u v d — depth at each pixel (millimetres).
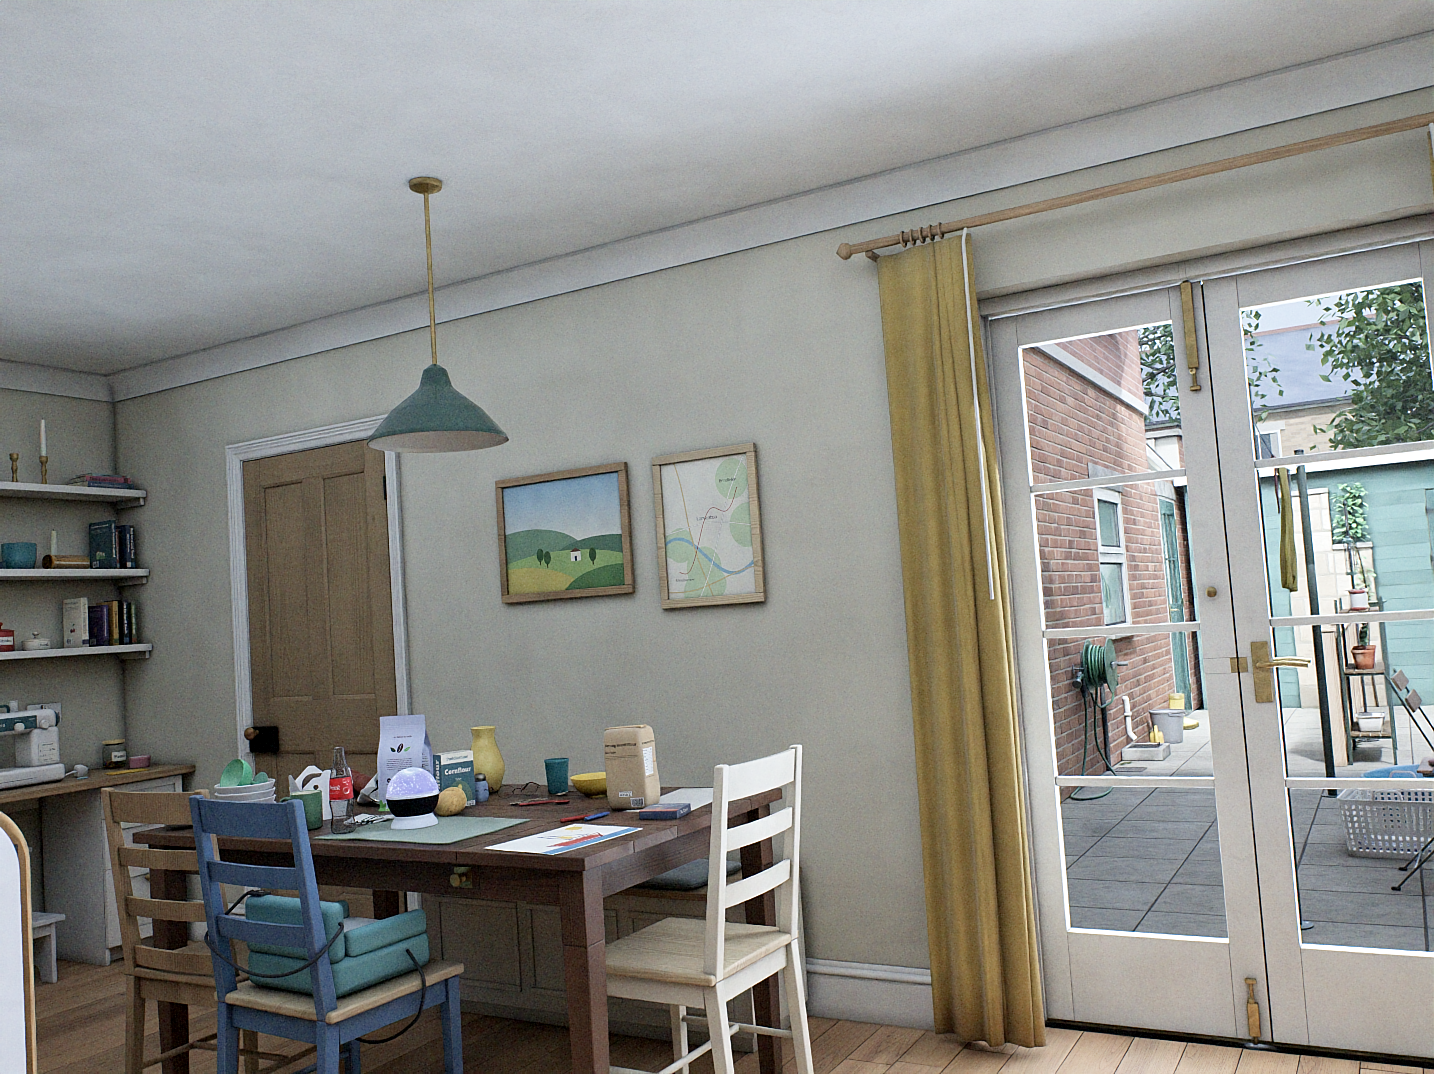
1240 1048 3112
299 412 4802
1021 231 3345
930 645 3330
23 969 1062
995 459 3253
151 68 2550
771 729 3703
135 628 5232
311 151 3042
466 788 3252
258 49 2501
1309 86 2957
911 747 3473
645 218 3725
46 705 5015
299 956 2616
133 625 5225
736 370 3795
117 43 2435
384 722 3338
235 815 2572
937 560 3309
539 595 4142
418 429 3073
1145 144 3169
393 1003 2640
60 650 4878
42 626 5044
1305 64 2906
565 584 4099
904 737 3484
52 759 4717
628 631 3978
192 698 5096
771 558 3716
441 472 4412
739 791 2643
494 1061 3388
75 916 4809
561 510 4115
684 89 2832
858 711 3559
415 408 3132
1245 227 3053
